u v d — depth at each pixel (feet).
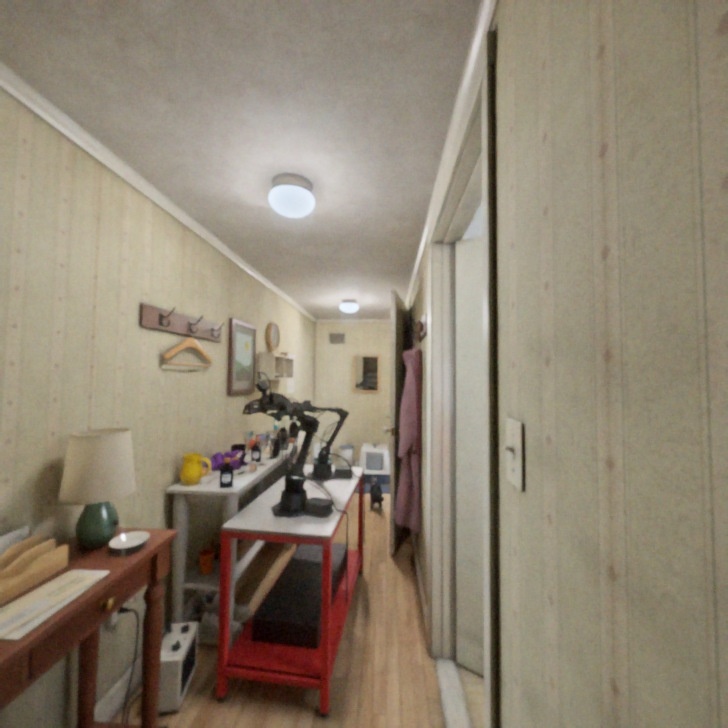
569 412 1.379
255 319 8.977
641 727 0.980
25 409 3.274
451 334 5.510
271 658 4.676
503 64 2.207
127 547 3.347
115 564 3.184
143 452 4.871
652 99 0.957
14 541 3.018
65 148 3.660
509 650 2.022
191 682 4.834
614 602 1.100
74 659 3.812
